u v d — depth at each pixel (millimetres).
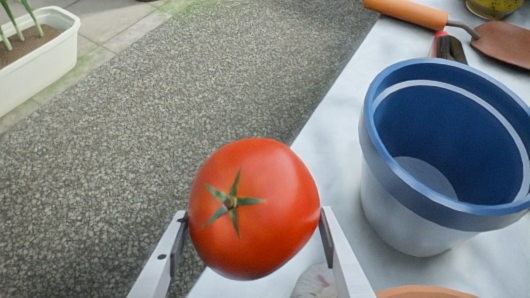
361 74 463
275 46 1637
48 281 923
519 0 549
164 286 154
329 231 183
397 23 549
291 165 186
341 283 155
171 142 1239
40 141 1190
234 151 189
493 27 543
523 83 485
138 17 1673
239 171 181
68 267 950
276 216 170
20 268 937
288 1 1892
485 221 230
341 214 333
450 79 330
